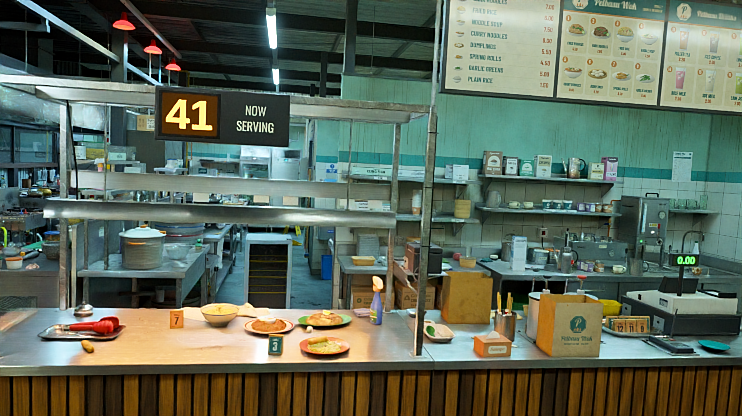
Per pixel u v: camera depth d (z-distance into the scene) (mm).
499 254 4873
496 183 4836
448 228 4797
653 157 5079
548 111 4858
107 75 11478
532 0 2432
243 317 2587
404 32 6634
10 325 2294
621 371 2320
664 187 5128
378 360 2105
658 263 5048
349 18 4488
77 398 1934
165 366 1959
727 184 4941
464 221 4489
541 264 4649
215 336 2289
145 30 7966
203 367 1982
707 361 2353
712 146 5131
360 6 6173
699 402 2387
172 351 2087
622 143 5011
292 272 8014
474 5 2389
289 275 5547
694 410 2386
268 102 1935
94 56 9622
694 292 2776
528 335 2498
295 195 2701
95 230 3963
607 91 2535
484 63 2421
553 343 2244
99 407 1950
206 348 2139
